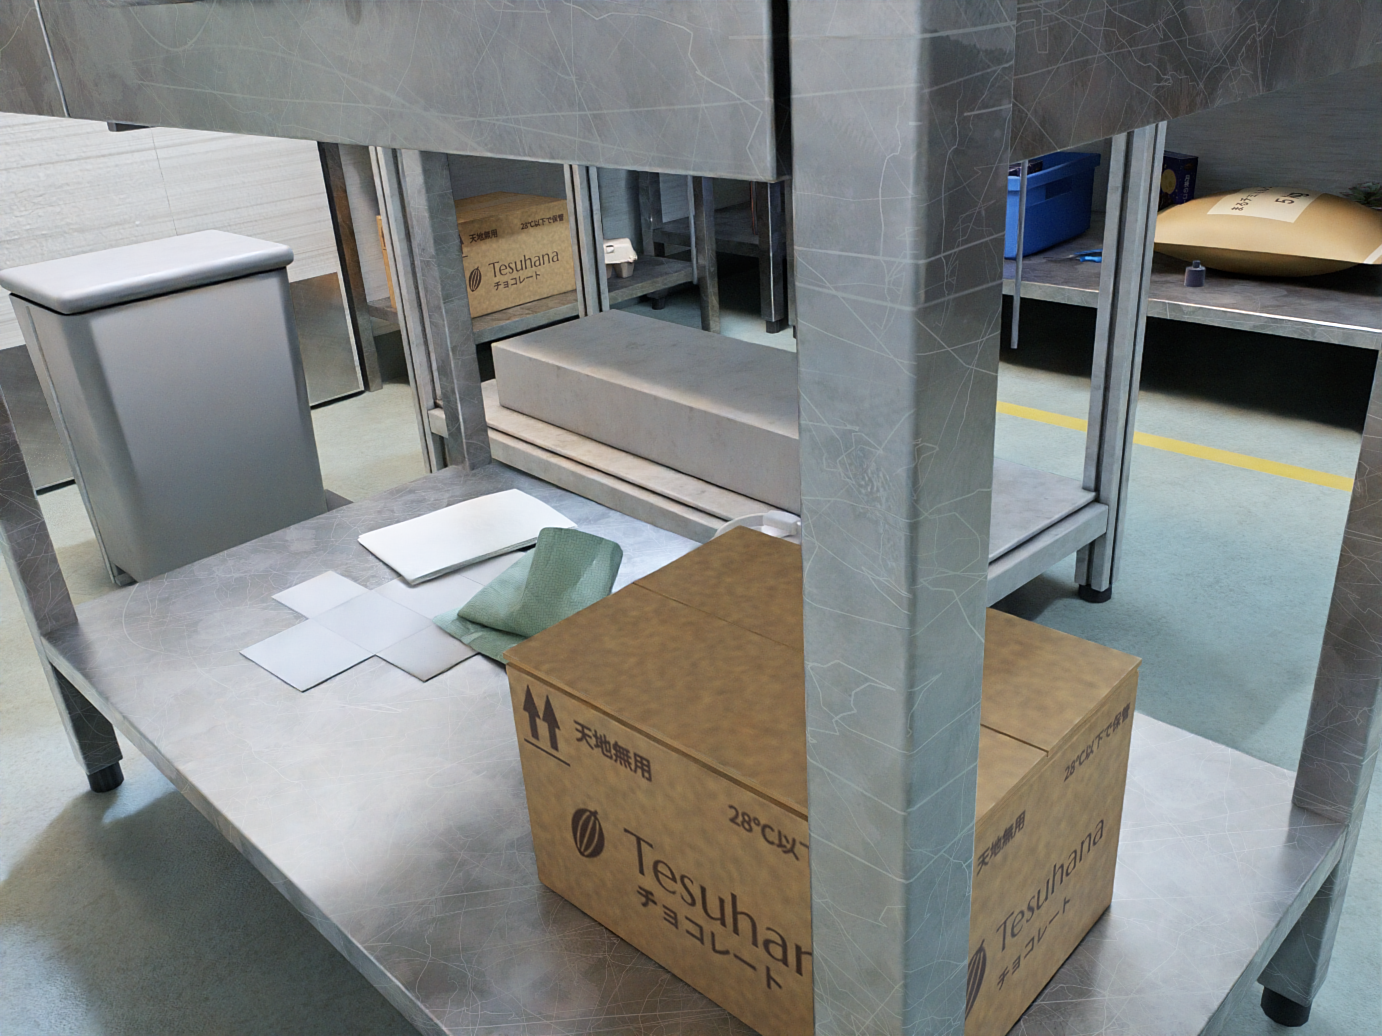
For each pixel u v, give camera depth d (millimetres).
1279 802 804
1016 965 630
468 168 2493
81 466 1590
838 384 286
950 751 331
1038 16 327
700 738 612
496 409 1813
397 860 808
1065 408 2078
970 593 314
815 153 267
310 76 416
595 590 1043
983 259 275
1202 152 2465
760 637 701
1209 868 751
